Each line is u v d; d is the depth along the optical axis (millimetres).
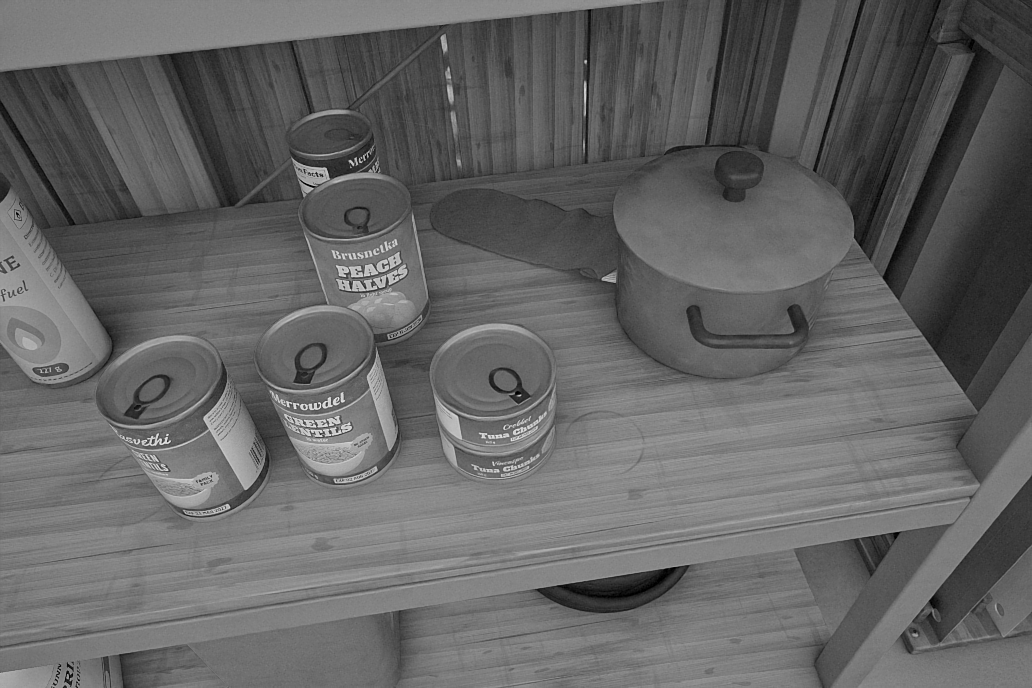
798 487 513
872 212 988
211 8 217
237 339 635
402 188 583
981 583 828
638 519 502
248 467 508
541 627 879
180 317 657
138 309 667
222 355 623
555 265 678
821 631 861
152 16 216
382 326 605
